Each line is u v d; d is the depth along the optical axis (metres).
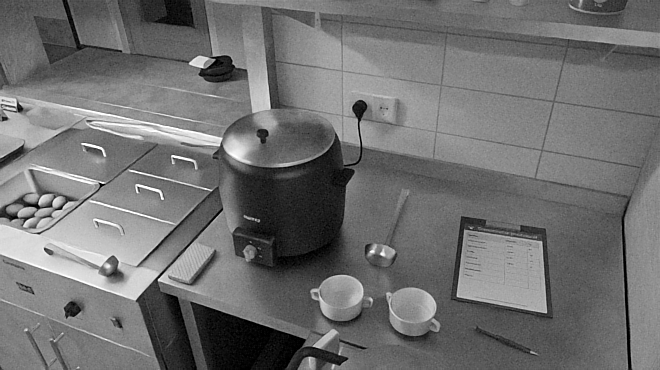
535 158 1.509
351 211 1.524
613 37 0.990
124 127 1.968
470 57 1.424
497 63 1.405
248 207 1.253
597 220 1.467
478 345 1.134
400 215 1.504
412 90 1.543
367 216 1.504
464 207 1.528
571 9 1.076
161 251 1.402
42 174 1.736
